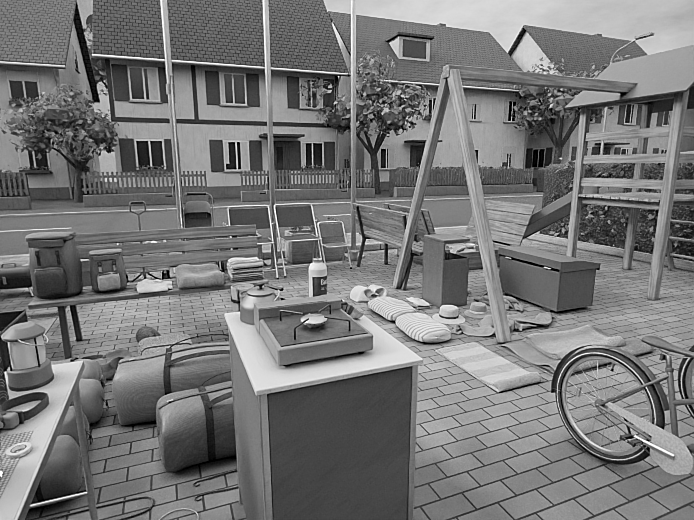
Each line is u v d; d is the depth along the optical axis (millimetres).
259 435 1146
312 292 1620
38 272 2916
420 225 5657
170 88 5180
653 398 1815
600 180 4867
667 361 1784
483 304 3999
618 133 4629
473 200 3482
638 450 1859
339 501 1234
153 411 2265
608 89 4313
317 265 1602
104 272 3111
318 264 1606
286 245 6337
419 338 3339
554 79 4046
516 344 3221
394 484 1297
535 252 4326
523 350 3156
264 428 1103
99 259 3074
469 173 3501
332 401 1164
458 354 3120
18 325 1277
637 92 4311
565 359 2219
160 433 1911
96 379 2544
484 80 3790
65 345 3030
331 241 6282
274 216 6042
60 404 1193
